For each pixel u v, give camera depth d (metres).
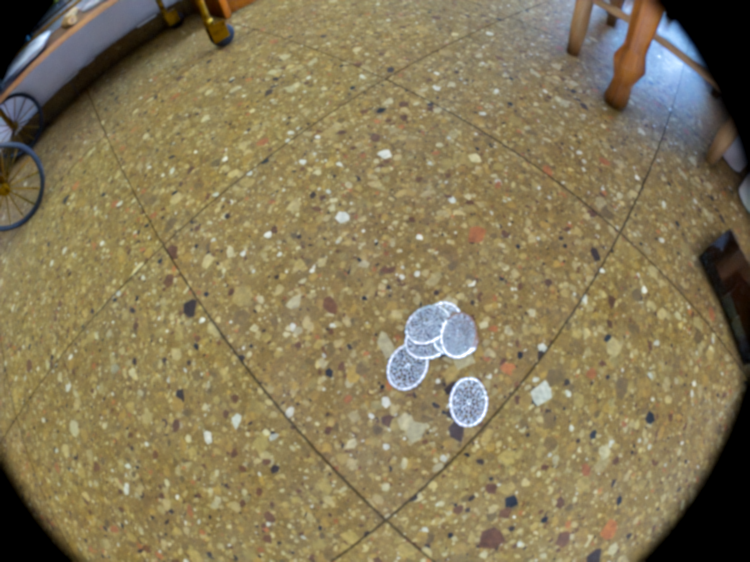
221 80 0.568
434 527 0.253
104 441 0.311
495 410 0.292
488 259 0.355
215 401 0.324
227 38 0.625
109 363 0.353
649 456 0.238
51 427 0.321
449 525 0.251
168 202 0.446
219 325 0.359
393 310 0.345
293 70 0.544
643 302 0.309
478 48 0.527
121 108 0.605
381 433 0.297
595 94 0.457
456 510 0.257
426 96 0.474
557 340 0.310
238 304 0.367
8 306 0.422
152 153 0.503
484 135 0.429
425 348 0.322
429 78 0.493
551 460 0.262
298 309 0.357
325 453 0.294
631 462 0.241
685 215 0.344
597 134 0.417
